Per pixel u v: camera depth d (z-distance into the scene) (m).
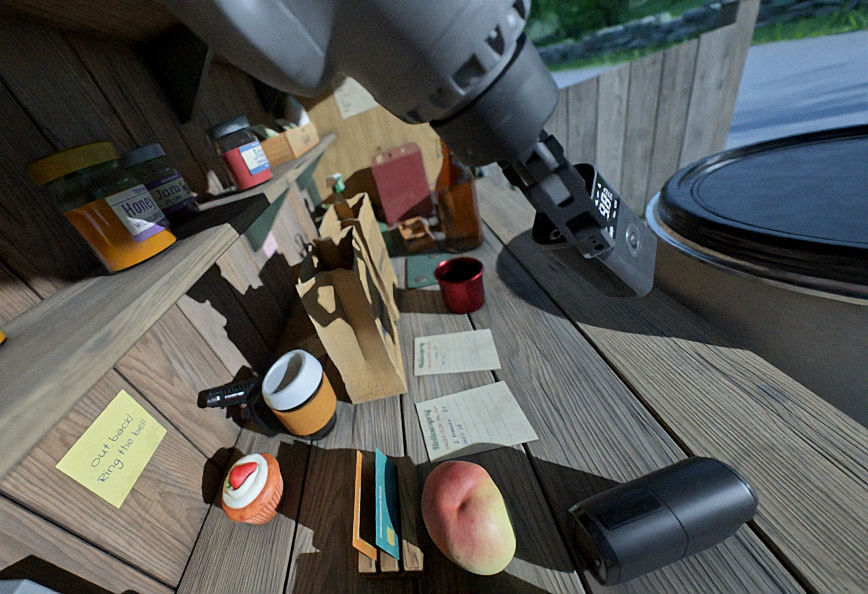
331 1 0.141
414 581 0.286
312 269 0.458
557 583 0.253
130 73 0.488
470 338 0.506
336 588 0.299
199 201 0.569
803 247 0.330
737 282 0.389
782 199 0.409
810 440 0.273
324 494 0.378
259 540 0.359
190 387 0.440
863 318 0.313
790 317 0.352
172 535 0.359
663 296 0.449
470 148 0.210
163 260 0.261
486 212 0.887
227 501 0.350
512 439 0.356
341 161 1.178
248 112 0.891
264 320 0.677
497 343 0.481
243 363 0.568
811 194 0.399
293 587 0.311
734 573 0.228
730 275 0.395
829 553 0.221
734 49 1.494
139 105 0.489
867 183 0.383
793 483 0.255
